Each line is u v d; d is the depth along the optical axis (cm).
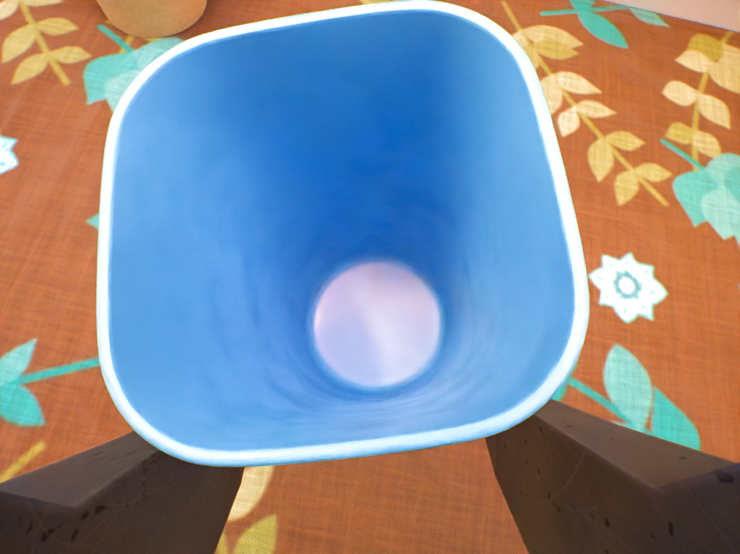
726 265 26.3
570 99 29.6
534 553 8.2
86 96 26.5
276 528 19.7
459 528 20.3
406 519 20.2
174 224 8.4
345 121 9.6
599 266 25.5
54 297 22.3
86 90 26.6
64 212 23.9
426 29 7.5
